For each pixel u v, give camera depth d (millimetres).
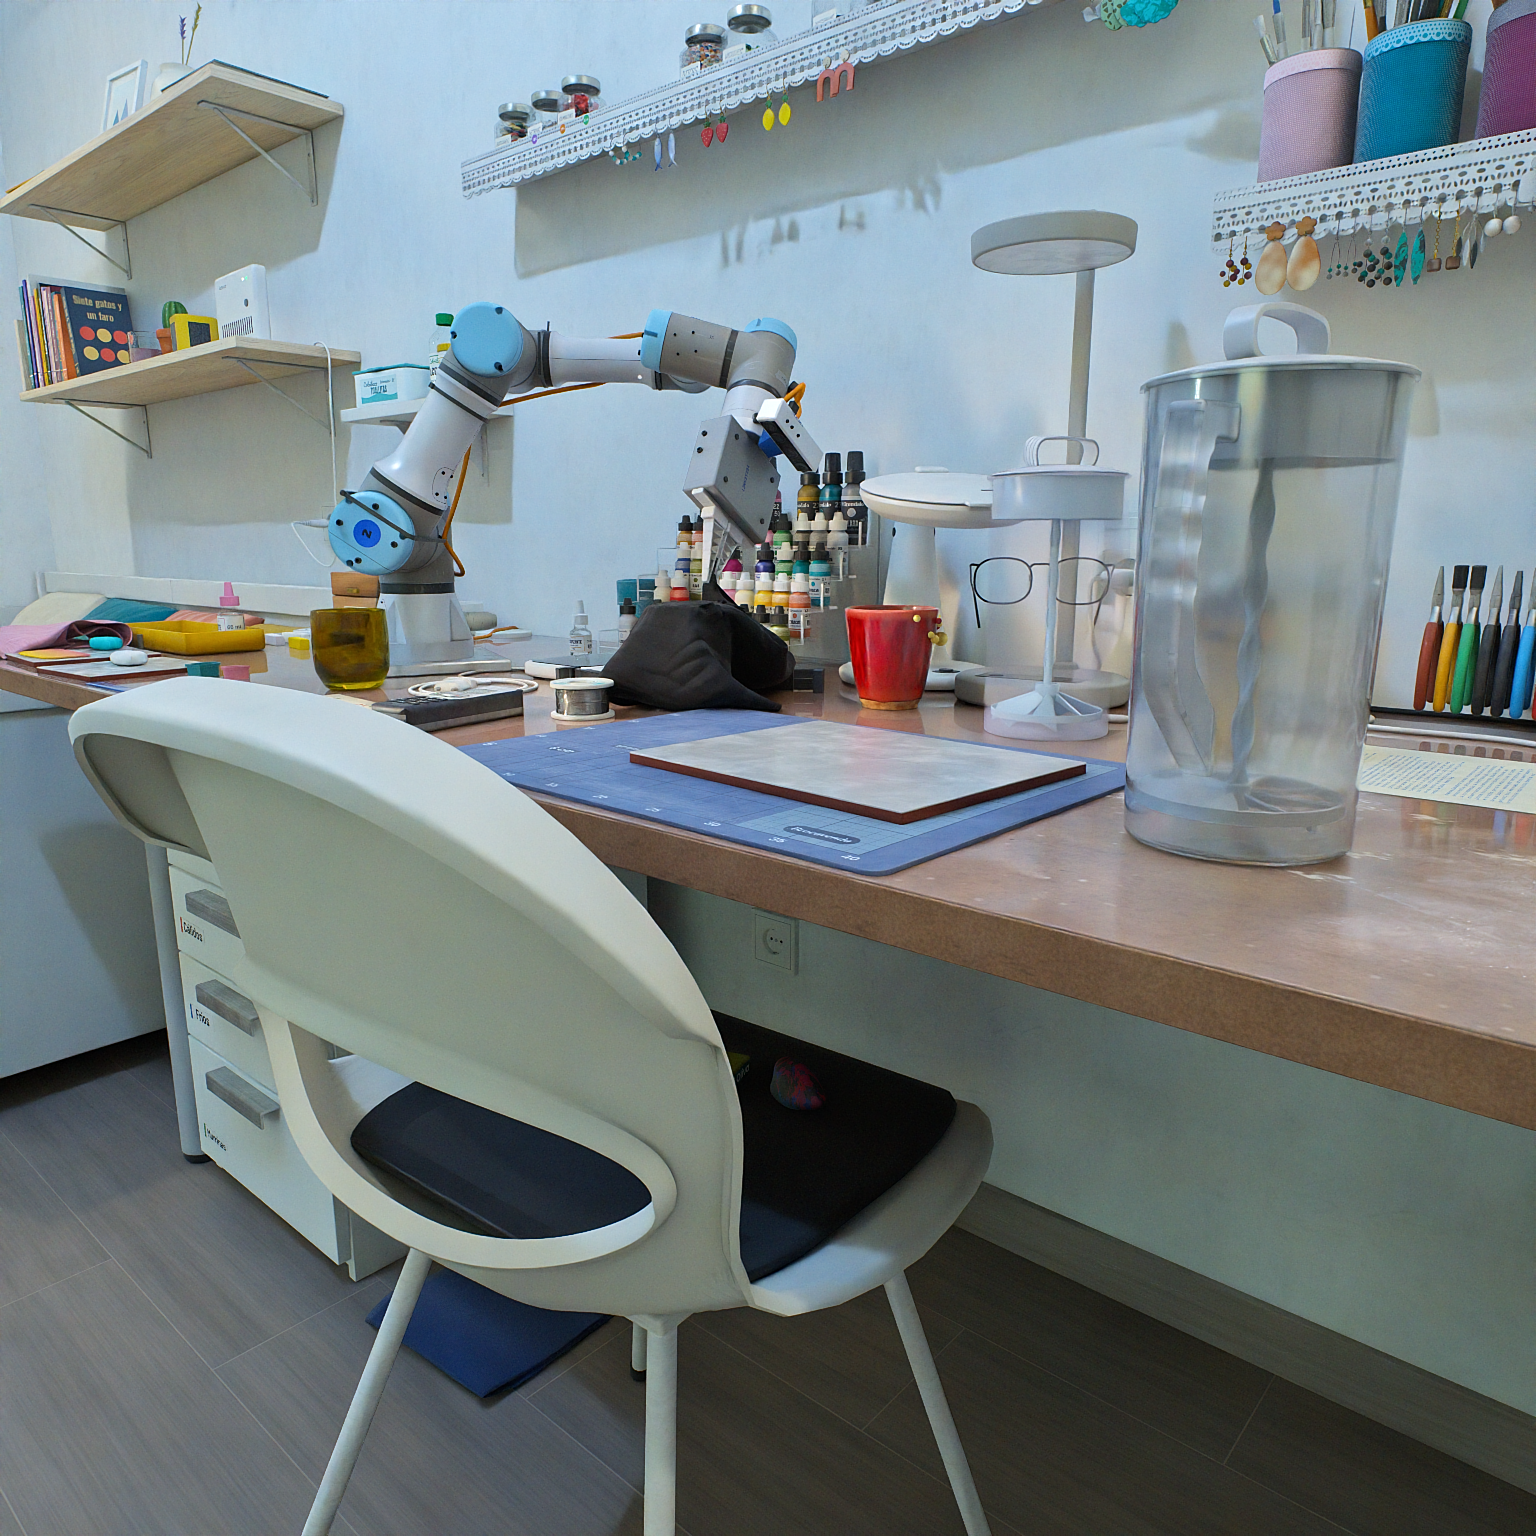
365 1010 594
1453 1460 1105
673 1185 552
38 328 2625
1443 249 968
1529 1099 363
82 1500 1061
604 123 1471
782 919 1608
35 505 3379
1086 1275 1359
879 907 530
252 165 2282
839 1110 847
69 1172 1609
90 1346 1263
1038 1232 1395
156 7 2448
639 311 1620
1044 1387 1201
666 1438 682
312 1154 710
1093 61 1139
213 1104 1547
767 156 1427
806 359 1436
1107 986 457
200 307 2533
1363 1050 395
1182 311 1120
